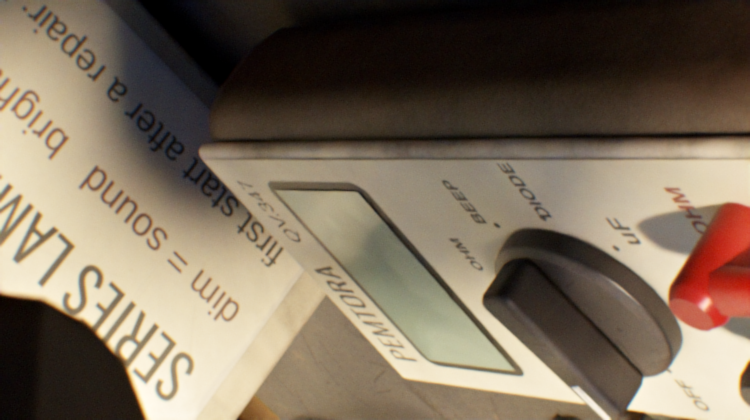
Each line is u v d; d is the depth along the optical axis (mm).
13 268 441
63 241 448
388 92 379
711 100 312
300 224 425
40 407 83
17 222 442
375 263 417
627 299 353
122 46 458
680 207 327
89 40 453
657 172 323
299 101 401
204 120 470
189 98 467
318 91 398
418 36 385
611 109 330
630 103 326
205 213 469
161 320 462
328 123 393
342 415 635
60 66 449
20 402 83
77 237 450
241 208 475
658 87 322
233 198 473
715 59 315
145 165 460
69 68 450
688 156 314
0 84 441
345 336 578
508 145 348
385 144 376
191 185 467
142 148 460
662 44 327
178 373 464
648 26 334
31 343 85
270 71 417
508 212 364
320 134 395
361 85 387
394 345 449
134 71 460
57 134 448
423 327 430
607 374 367
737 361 359
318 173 399
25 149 444
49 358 85
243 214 475
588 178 337
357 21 412
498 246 378
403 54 384
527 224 364
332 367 605
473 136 359
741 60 310
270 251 479
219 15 461
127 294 457
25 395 83
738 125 308
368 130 383
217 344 470
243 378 474
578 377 364
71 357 86
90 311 452
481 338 417
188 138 467
